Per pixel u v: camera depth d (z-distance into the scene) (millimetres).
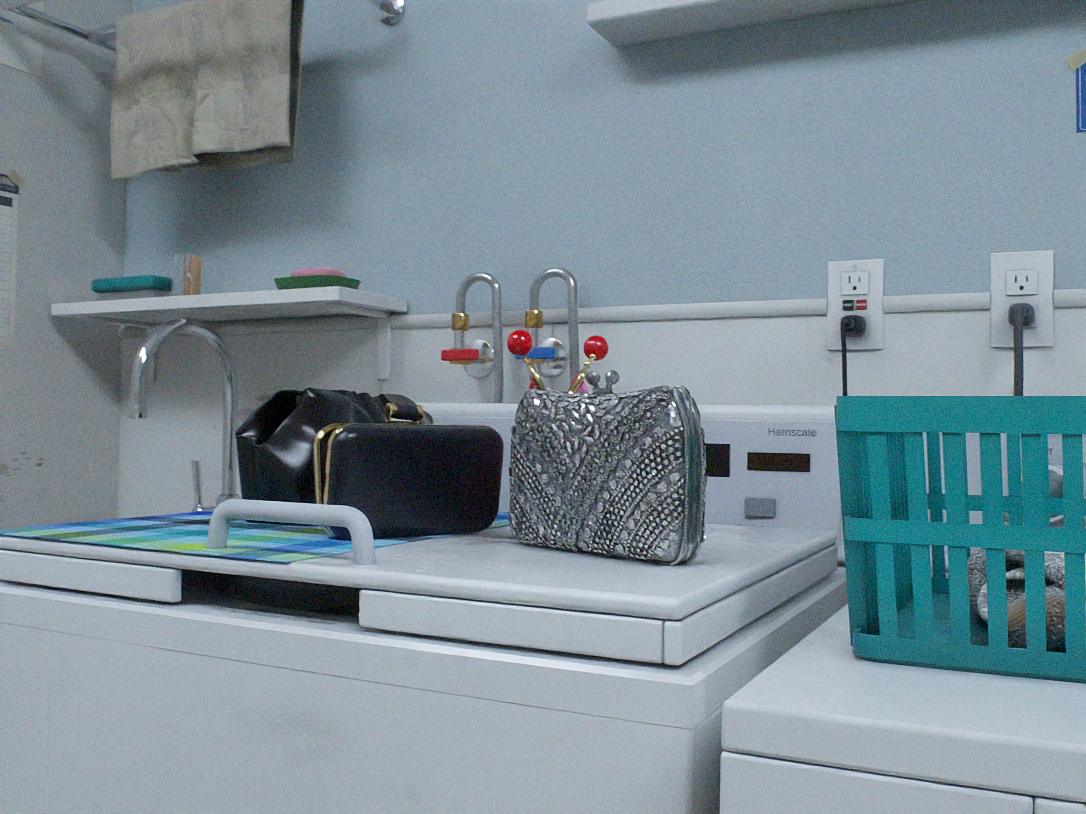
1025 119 1233
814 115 1347
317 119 1712
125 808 824
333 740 733
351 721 726
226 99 1605
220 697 781
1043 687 599
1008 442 905
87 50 1828
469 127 1581
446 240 1595
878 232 1308
